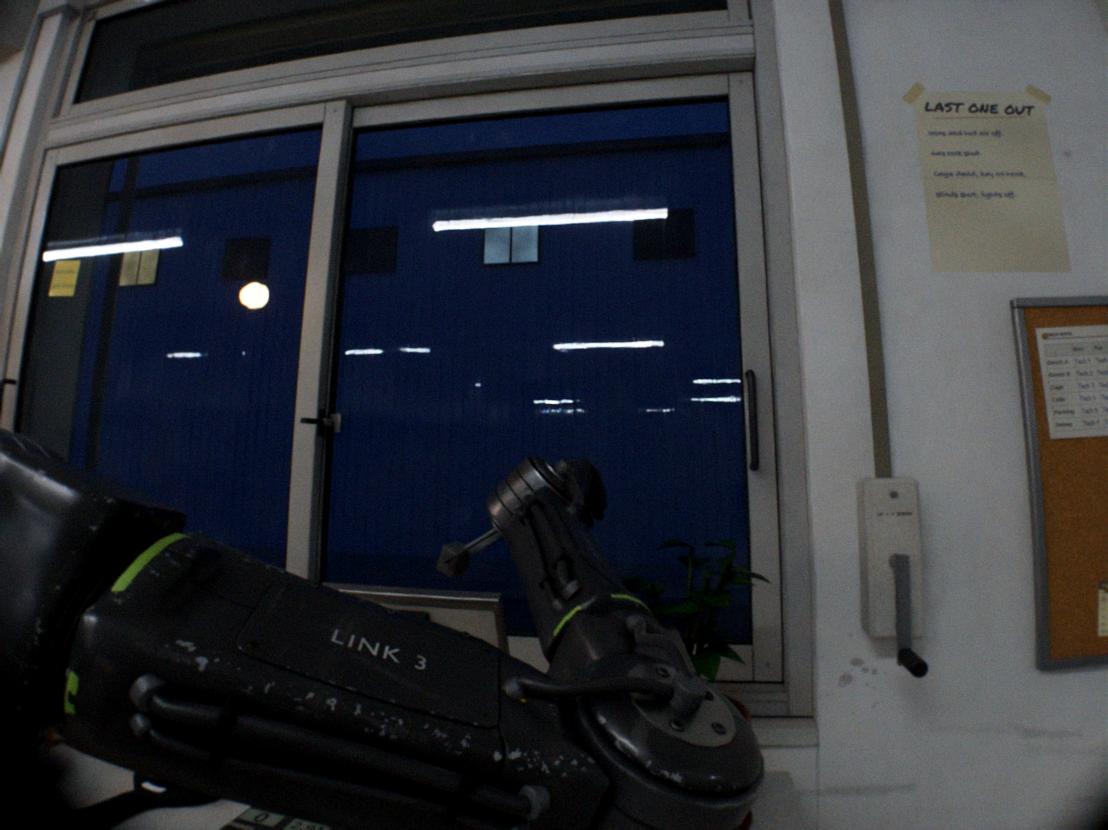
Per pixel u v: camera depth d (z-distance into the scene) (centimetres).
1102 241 83.7
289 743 19.0
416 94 111.5
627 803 21.7
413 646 24.6
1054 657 73.9
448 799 20.8
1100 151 86.1
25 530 18.9
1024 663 75.3
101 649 18.0
